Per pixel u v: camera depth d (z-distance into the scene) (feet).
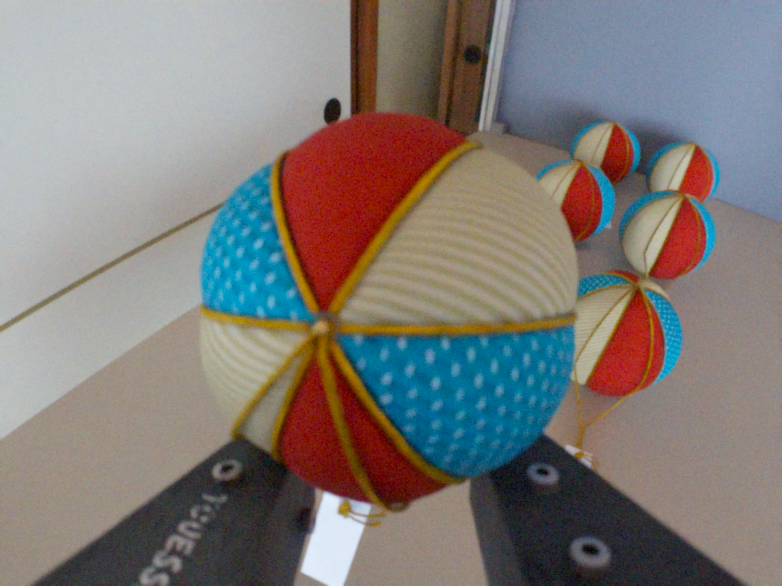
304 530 0.319
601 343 0.807
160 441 0.811
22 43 1.262
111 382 0.909
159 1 1.605
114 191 1.787
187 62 1.832
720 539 0.697
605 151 1.575
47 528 0.658
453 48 2.754
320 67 2.540
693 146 1.493
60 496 0.705
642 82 1.704
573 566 0.204
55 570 0.196
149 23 1.613
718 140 1.644
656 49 1.610
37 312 1.673
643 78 1.694
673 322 0.798
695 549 0.210
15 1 1.186
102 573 0.198
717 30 1.450
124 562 0.207
